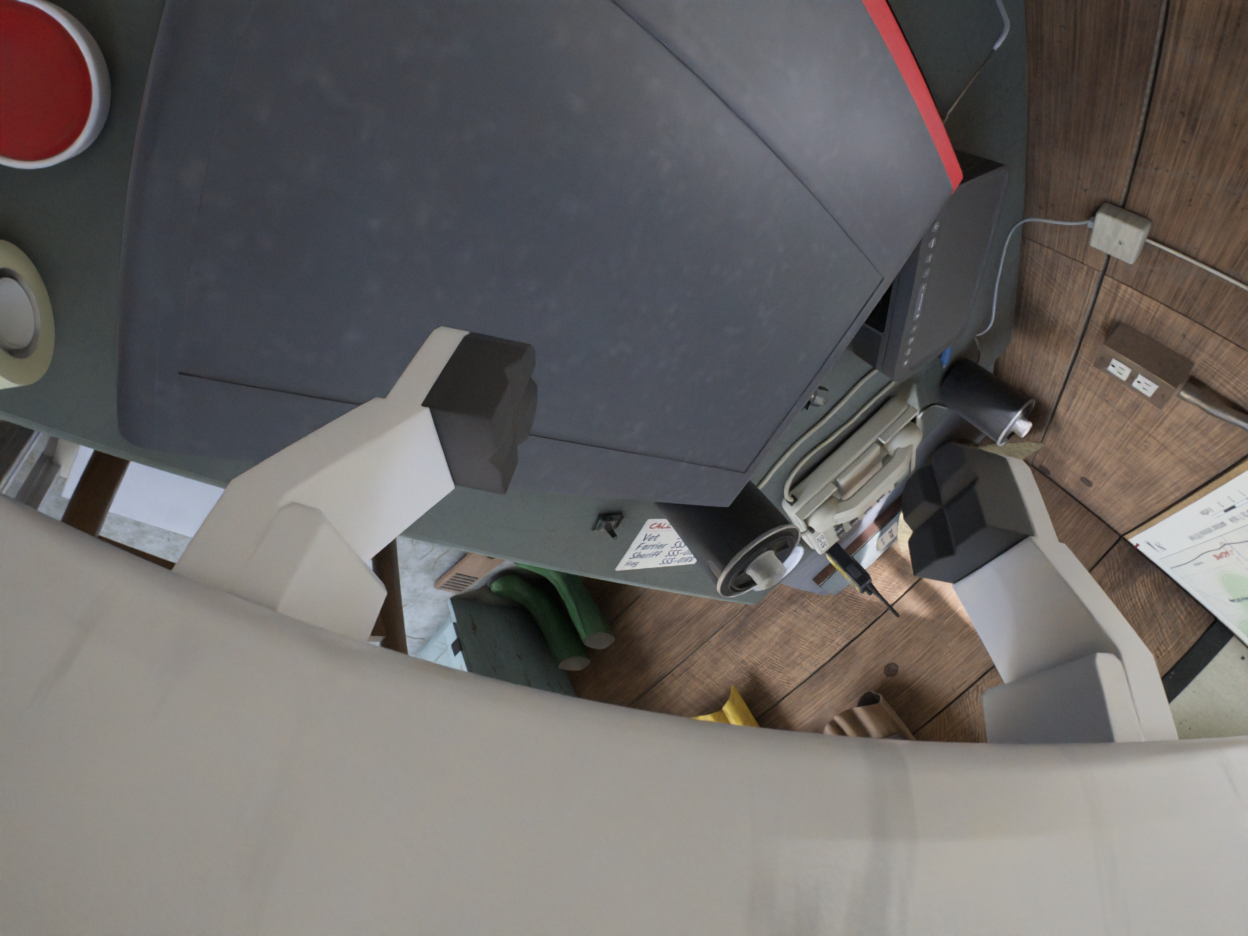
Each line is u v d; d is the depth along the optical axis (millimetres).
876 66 143
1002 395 543
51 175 105
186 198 79
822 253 196
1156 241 353
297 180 91
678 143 133
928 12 236
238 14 64
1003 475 62
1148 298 412
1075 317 550
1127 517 795
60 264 122
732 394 228
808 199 172
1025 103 336
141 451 182
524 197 123
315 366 122
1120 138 307
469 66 94
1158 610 771
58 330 134
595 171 128
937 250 307
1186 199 292
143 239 79
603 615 1680
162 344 94
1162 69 231
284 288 105
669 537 496
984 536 58
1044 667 55
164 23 60
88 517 278
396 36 83
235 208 87
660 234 152
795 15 119
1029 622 57
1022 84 318
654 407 206
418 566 1383
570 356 167
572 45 101
